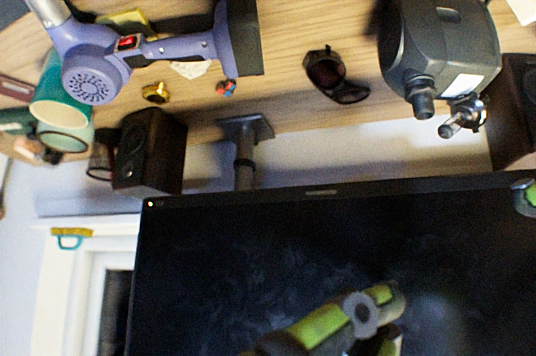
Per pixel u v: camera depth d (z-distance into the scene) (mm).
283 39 403
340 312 109
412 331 307
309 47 416
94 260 903
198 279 395
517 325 278
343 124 616
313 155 642
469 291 302
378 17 361
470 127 326
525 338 272
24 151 697
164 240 427
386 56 338
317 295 346
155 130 548
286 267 366
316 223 371
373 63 442
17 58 423
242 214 404
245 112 580
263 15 365
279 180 648
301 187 390
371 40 399
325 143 642
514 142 382
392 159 591
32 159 815
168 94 516
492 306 291
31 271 785
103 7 348
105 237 864
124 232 794
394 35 314
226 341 361
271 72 469
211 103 553
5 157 905
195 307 384
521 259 295
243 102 548
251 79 486
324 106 555
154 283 411
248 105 557
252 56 335
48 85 377
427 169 555
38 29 372
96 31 332
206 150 726
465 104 316
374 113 574
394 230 343
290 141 667
